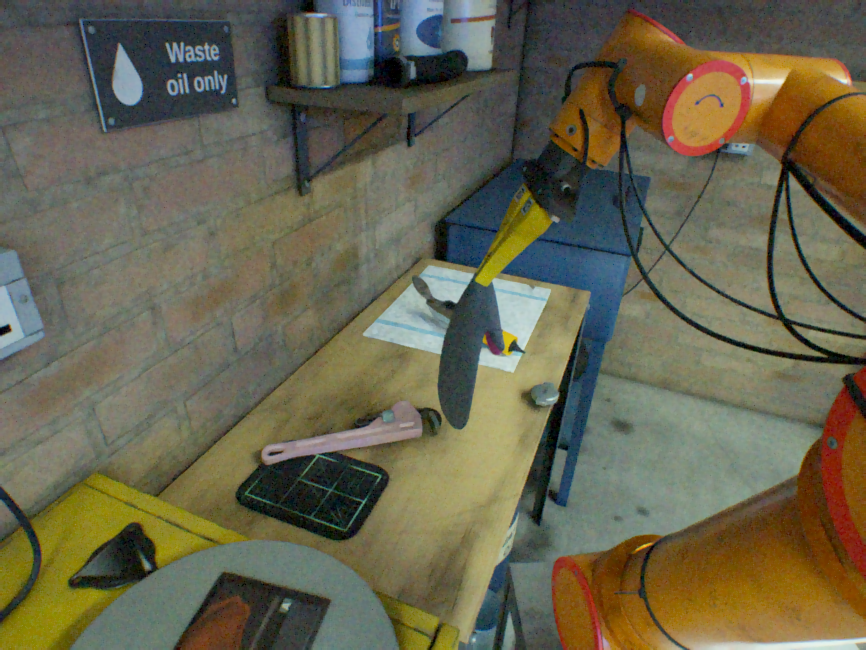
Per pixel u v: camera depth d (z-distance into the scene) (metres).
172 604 0.437
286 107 0.788
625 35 0.532
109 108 0.526
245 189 0.748
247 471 0.750
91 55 0.497
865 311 1.893
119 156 0.555
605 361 2.372
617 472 1.883
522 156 2.102
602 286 1.352
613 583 0.478
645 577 0.432
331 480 0.740
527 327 1.123
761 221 1.890
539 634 0.676
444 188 1.489
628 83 0.500
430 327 1.105
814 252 1.870
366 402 0.894
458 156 1.536
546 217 0.612
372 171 1.083
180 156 0.632
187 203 0.657
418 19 0.875
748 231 1.921
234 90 0.676
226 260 0.746
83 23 0.483
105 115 0.524
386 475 0.752
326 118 0.892
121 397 0.628
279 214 0.832
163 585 0.451
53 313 0.529
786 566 0.285
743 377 2.172
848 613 0.260
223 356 0.782
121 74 0.529
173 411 0.713
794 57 0.479
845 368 2.005
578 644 0.529
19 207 0.476
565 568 0.554
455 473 0.766
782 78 0.462
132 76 0.541
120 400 0.627
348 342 1.051
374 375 0.961
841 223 0.393
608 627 0.472
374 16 0.804
